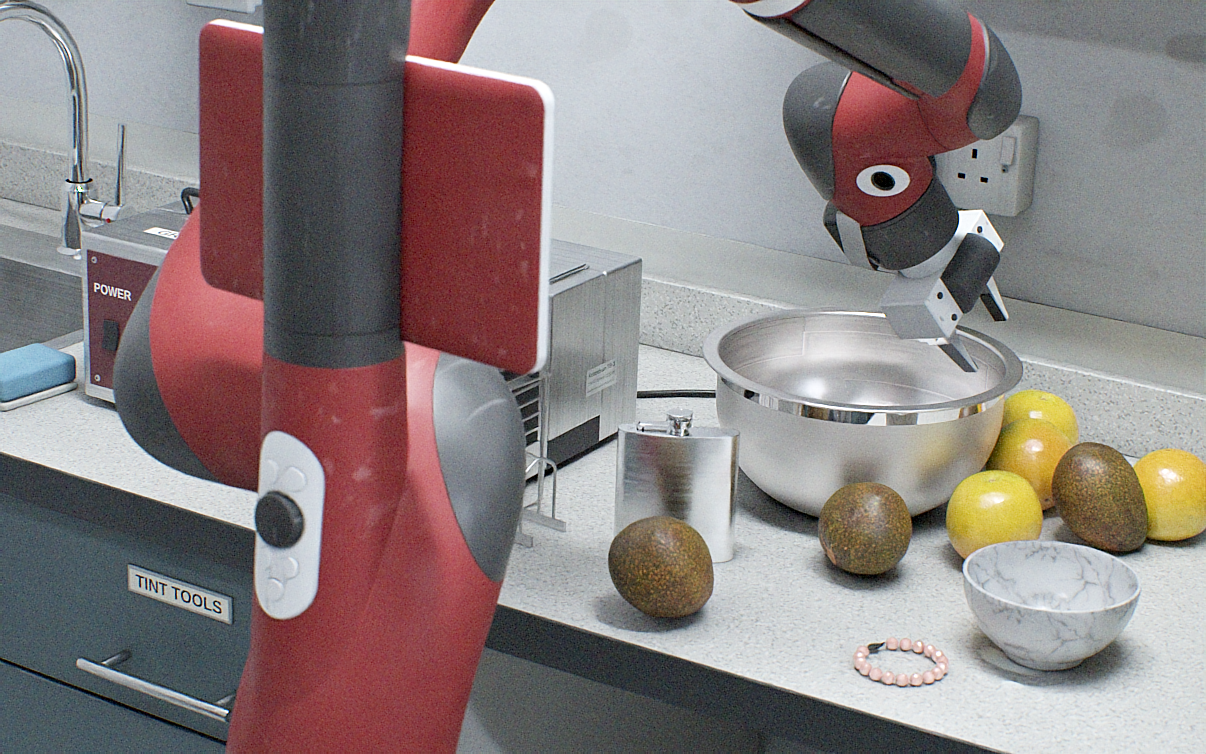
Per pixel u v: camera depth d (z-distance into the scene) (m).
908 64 1.789
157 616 2.127
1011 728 1.725
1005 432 2.097
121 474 2.113
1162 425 2.221
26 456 2.143
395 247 1.376
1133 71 2.172
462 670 1.447
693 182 2.442
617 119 2.470
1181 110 2.157
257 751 1.441
